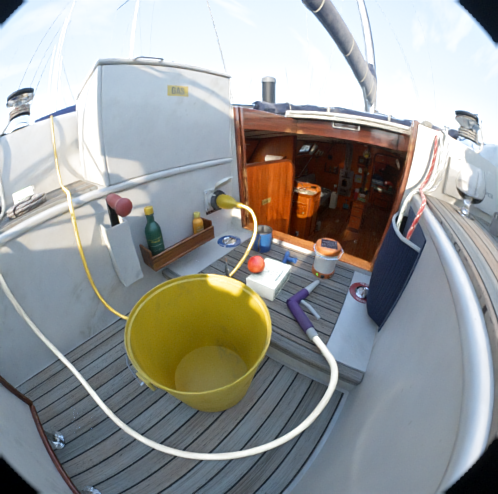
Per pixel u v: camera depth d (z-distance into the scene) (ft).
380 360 1.015
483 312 0.252
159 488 0.529
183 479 0.652
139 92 1.437
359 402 0.912
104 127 1.327
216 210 2.984
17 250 0.945
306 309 1.867
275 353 1.694
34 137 1.432
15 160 1.260
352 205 12.950
